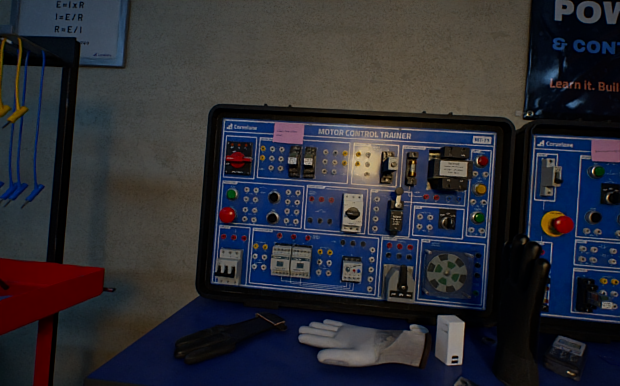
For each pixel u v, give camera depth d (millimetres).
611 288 603
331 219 649
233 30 1036
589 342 590
